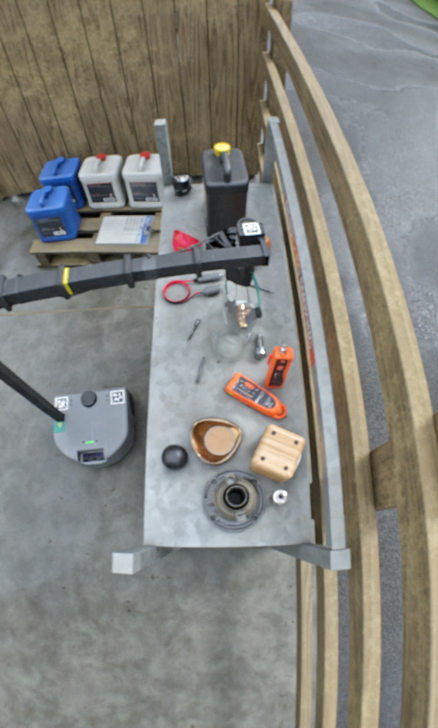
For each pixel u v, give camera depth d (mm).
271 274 1124
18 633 1364
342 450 807
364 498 697
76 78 1665
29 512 1592
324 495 643
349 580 701
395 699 1158
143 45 1518
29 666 1300
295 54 973
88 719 1200
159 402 980
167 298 1107
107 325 1964
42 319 2006
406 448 507
